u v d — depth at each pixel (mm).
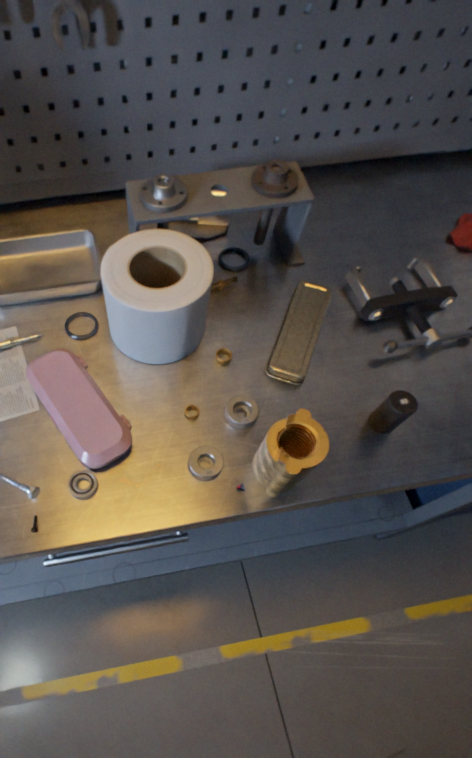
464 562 1380
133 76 560
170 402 562
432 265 661
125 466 526
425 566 1375
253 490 514
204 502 508
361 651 1275
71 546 489
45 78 545
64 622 1304
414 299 591
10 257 658
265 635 1292
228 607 1323
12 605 1323
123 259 517
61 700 1222
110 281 504
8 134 595
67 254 662
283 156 698
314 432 455
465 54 608
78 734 1189
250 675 1249
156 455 532
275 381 576
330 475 522
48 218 700
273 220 699
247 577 1359
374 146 711
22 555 485
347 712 1212
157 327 513
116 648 1276
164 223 584
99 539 490
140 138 632
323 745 1181
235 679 1245
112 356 591
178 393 568
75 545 489
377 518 1229
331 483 518
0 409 557
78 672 1250
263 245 677
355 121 667
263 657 1268
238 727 1197
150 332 523
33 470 524
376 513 1235
